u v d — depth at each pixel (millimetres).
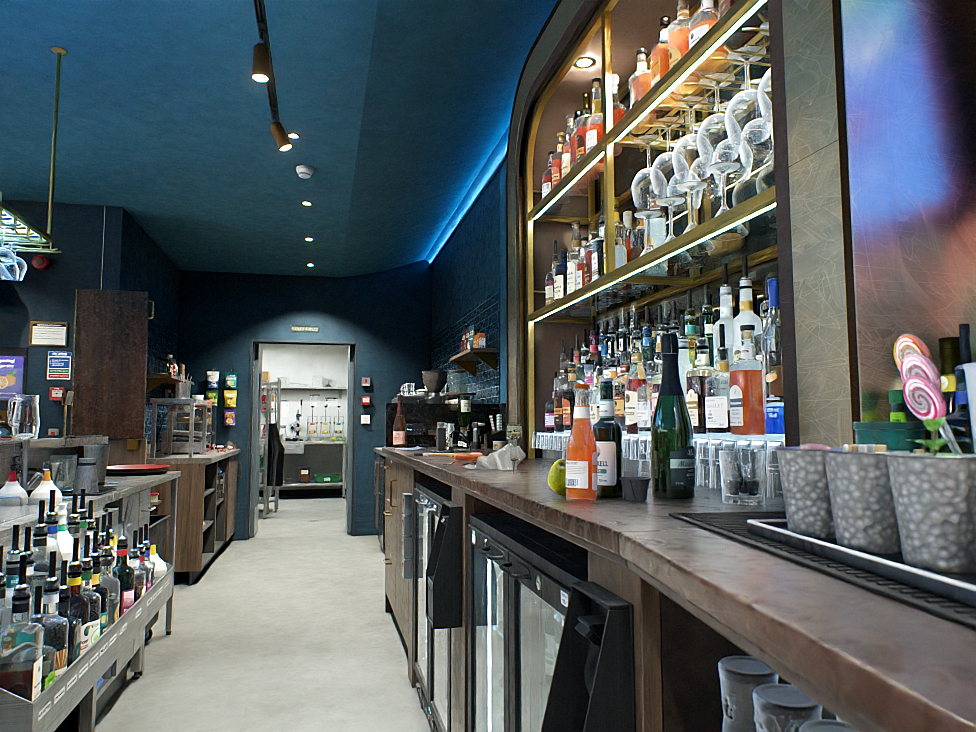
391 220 5668
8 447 2683
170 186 4656
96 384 4882
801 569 688
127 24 2773
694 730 933
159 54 2998
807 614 526
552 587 1279
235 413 7137
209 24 2774
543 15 3025
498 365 4779
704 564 714
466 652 2023
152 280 6021
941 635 473
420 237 6587
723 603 603
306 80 3227
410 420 4535
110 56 3013
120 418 4907
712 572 675
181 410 5316
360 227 5685
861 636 471
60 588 1633
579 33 2402
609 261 2155
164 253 6458
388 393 7566
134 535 2279
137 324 4963
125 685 3146
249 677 3242
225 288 7265
